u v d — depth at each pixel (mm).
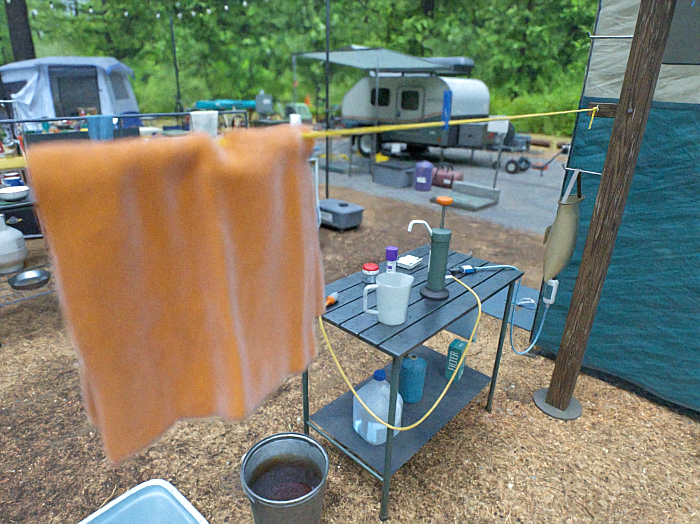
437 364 1979
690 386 1852
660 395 1947
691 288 1782
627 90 1449
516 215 5057
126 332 477
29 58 13005
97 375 469
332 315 1337
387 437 1300
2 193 2186
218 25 21520
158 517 1348
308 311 693
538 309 2274
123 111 11044
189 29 19333
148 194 451
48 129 5285
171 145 455
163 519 1347
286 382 2115
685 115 1637
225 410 559
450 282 1585
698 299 1768
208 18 18889
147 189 449
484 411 1947
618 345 2044
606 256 1640
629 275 1932
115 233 429
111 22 18345
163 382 546
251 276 565
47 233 395
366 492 1541
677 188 1722
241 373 547
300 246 619
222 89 20230
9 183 2394
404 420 1644
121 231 433
